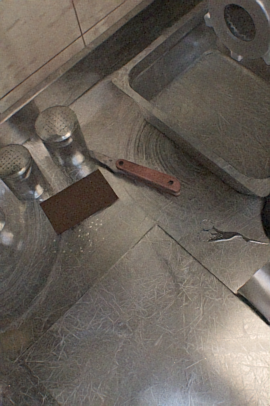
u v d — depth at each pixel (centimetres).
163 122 67.1
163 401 52.8
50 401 61.5
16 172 66.8
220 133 76.8
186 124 78.2
